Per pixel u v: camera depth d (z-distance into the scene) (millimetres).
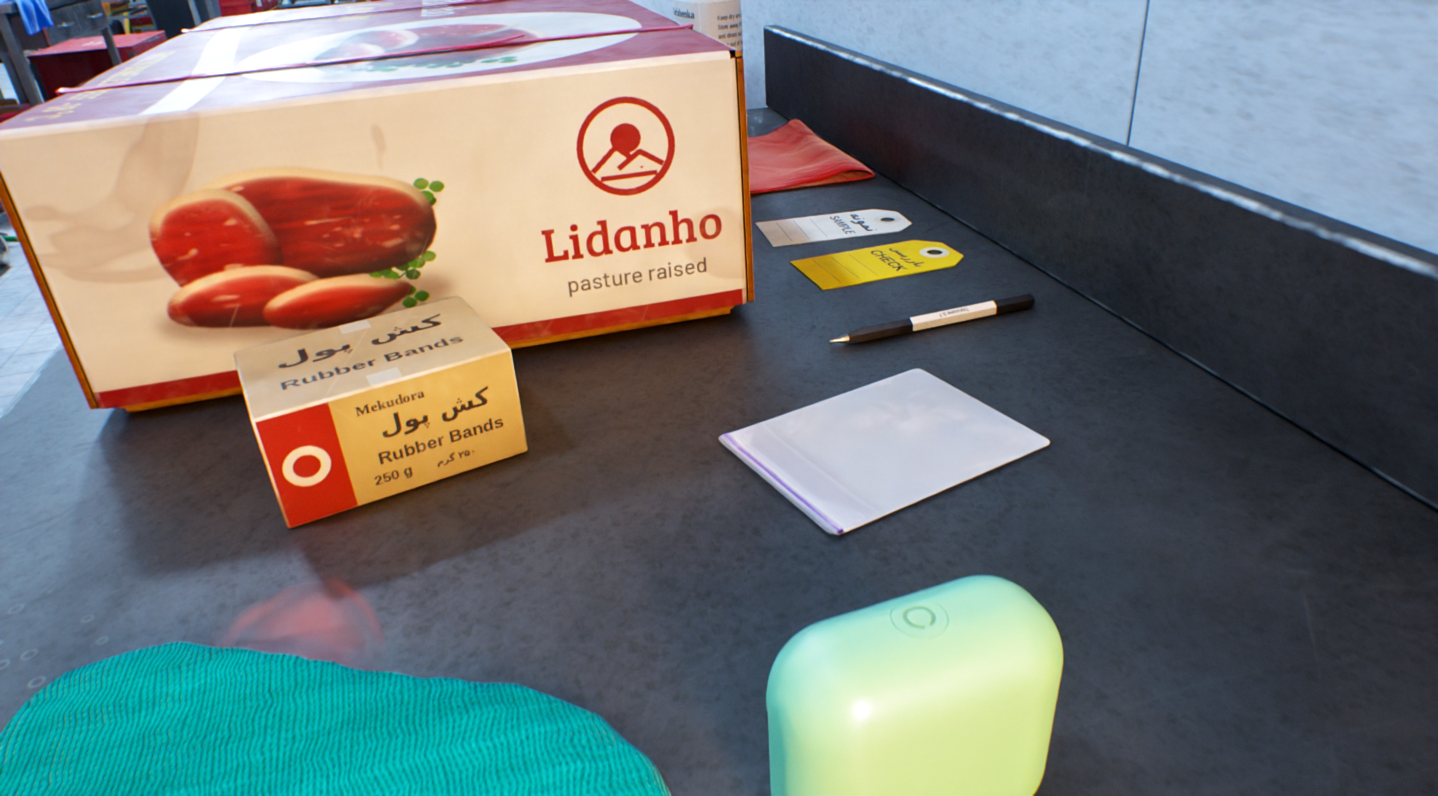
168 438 520
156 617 386
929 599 253
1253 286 470
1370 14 409
